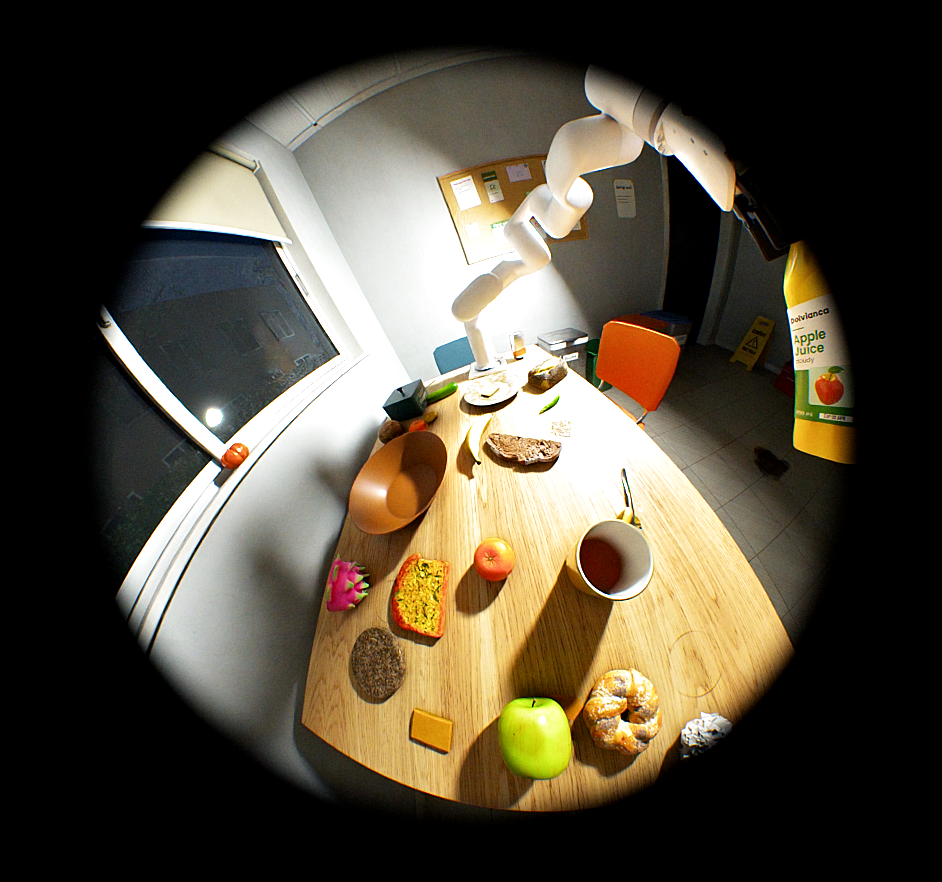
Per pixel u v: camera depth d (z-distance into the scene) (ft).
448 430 1.736
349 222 2.226
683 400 3.225
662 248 2.400
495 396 1.857
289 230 1.361
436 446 1.332
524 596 0.635
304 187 1.313
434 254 3.035
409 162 1.562
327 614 0.743
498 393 1.881
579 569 0.439
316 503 1.544
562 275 3.380
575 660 0.380
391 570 0.906
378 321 3.944
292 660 0.596
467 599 0.697
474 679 0.424
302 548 1.209
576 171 0.333
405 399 1.977
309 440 1.674
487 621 0.600
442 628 0.605
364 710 0.329
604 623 0.438
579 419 1.258
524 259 1.301
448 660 0.502
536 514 0.901
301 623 0.849
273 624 0.653
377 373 3.483
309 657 0.720
